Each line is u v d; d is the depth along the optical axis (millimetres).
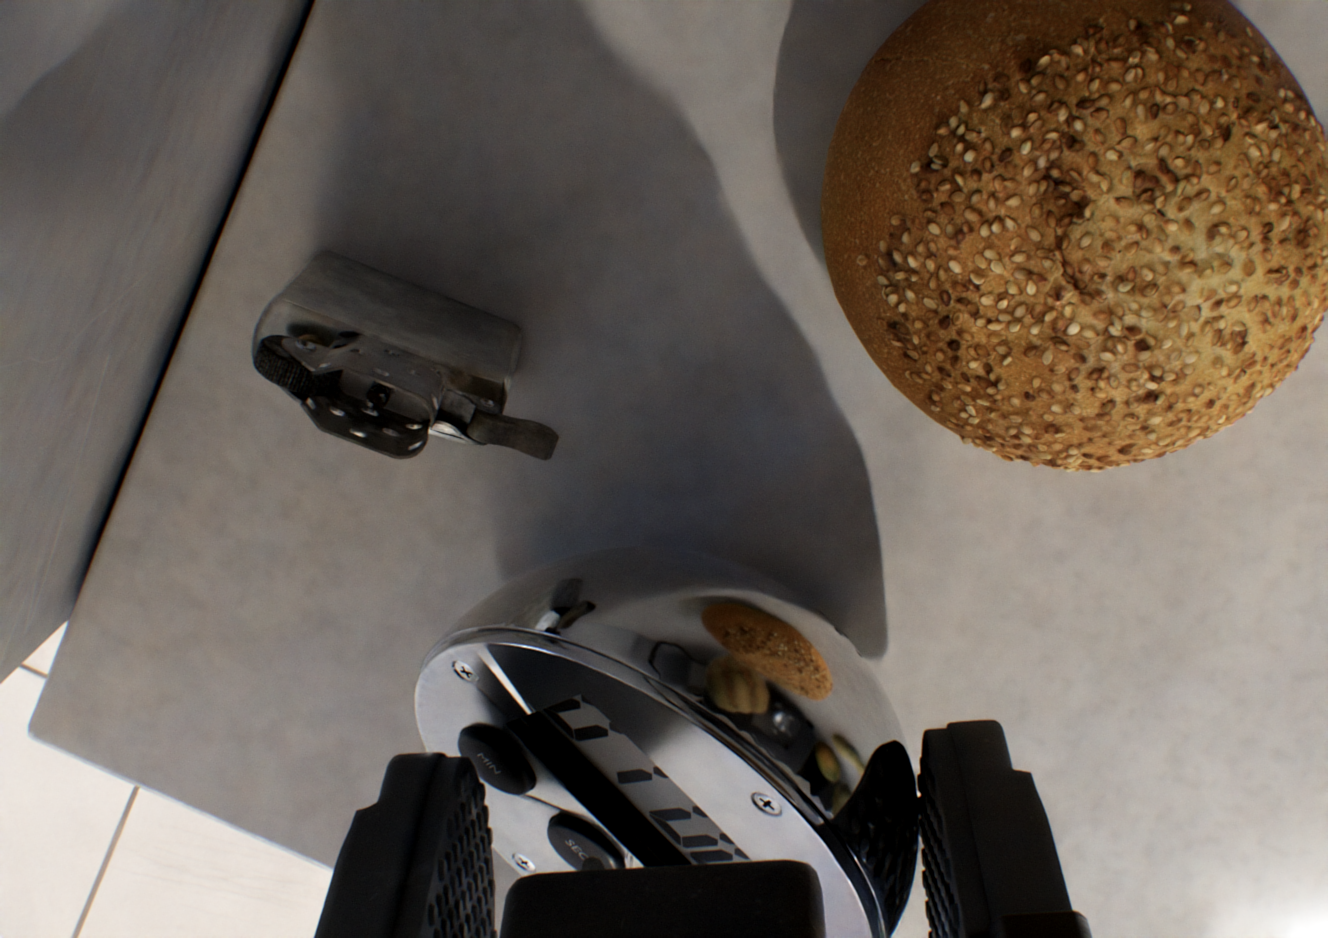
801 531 273
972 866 207
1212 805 284
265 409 270
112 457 266
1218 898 289
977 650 278
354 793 289
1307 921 290
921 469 269
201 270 268
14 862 1329
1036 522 271
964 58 226
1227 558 272
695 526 273
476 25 252
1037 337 228
